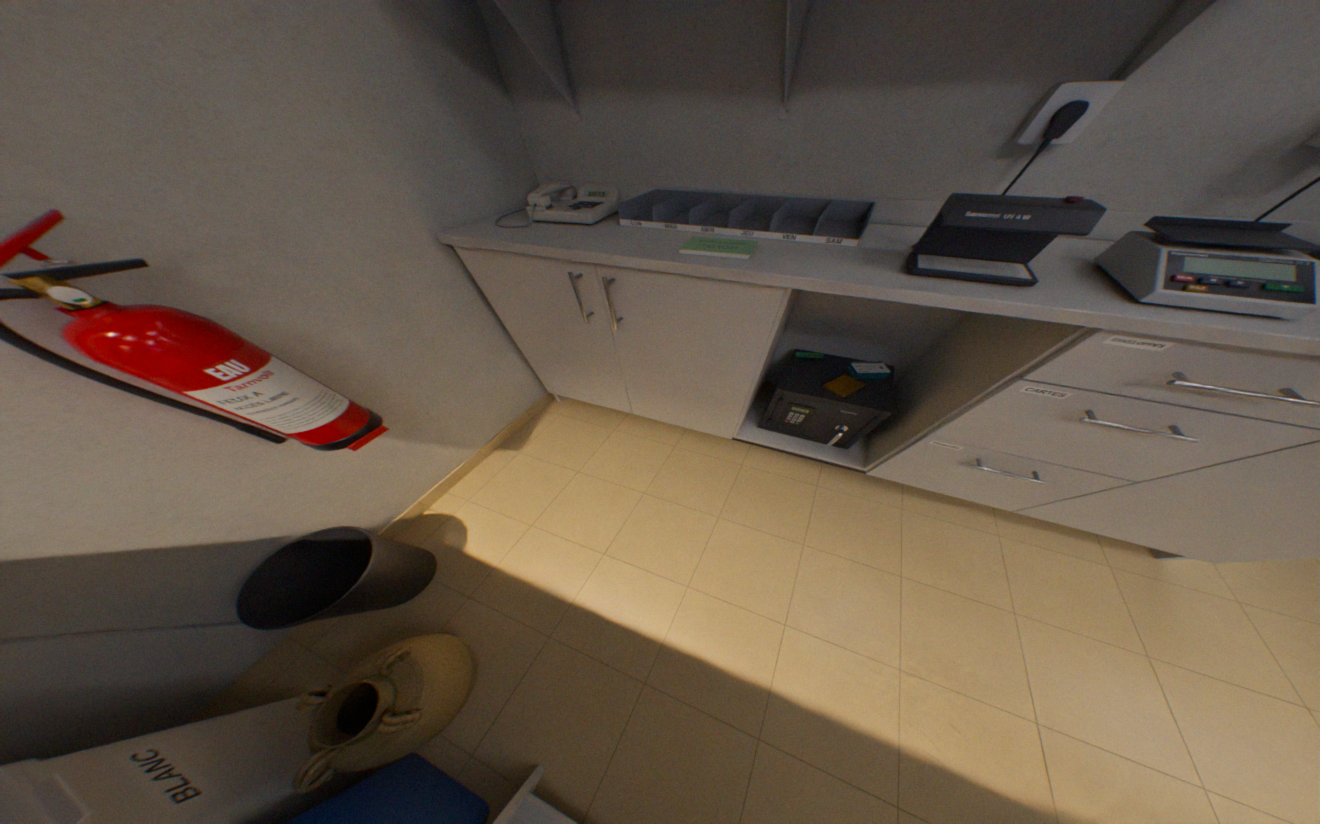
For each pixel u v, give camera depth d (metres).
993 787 0.668
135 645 0.627
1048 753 0.701
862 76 0.607
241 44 0.481
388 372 0.850
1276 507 0.659
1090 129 0.571
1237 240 0.455
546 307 0.916
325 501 0.843
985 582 0.947
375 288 0.750
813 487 1.185
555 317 0.943
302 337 0.673
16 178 0.389
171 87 0.448
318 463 0.794
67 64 0.388
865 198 0.753
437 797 0.625
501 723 0.748
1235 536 0.769
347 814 0.528
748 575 0.971
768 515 1.108
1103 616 0.881
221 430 0.625
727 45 0.631
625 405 1.292
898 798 0.659
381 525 1.017
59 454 0.487
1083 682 0.784
